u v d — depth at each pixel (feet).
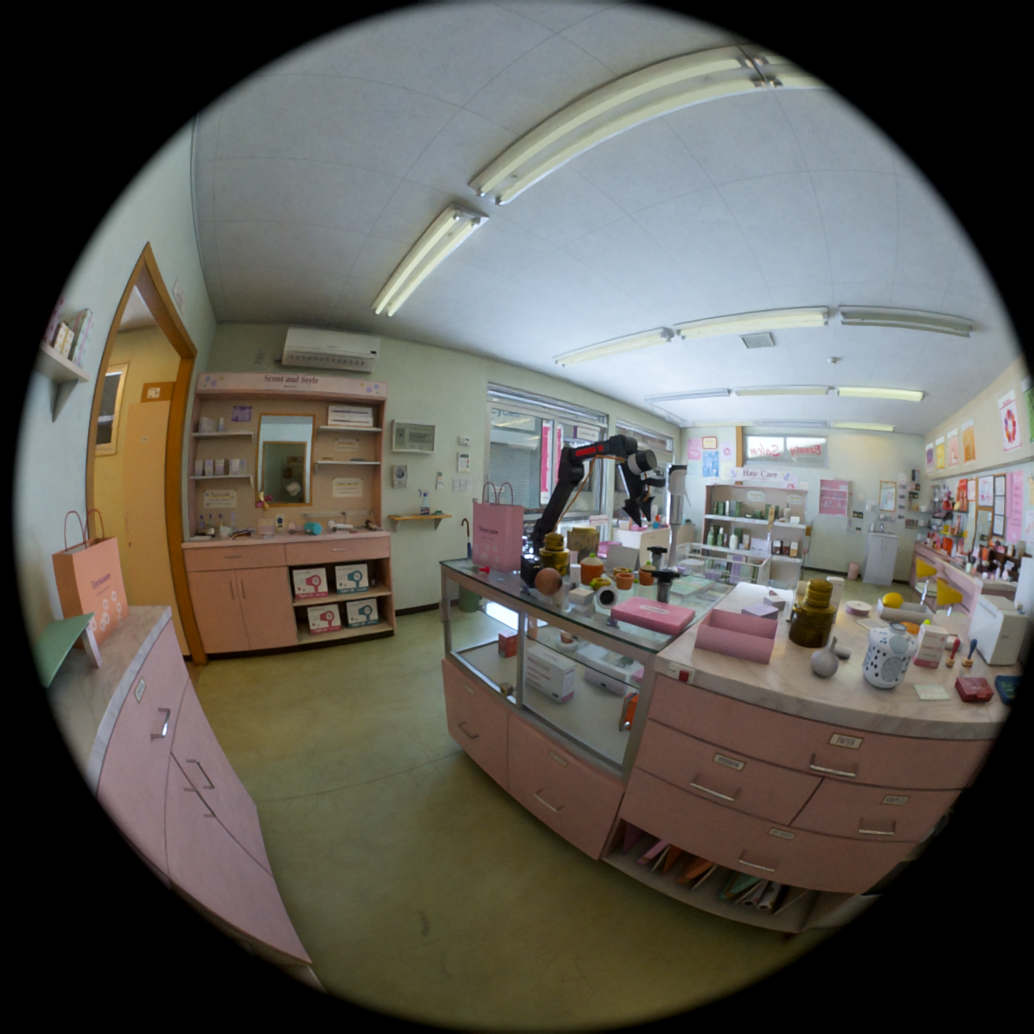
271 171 1.527
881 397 6.464
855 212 1.358
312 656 6.161
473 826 2.748
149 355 3.396
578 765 2.301
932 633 0.803
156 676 1.010
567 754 2.451
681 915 1.179
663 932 1.012
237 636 5.014
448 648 4.082
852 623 1.738
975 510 3.414
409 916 1.252
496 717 3.189
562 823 2.439
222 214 1.754
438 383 9.477
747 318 5.652
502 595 3.080
